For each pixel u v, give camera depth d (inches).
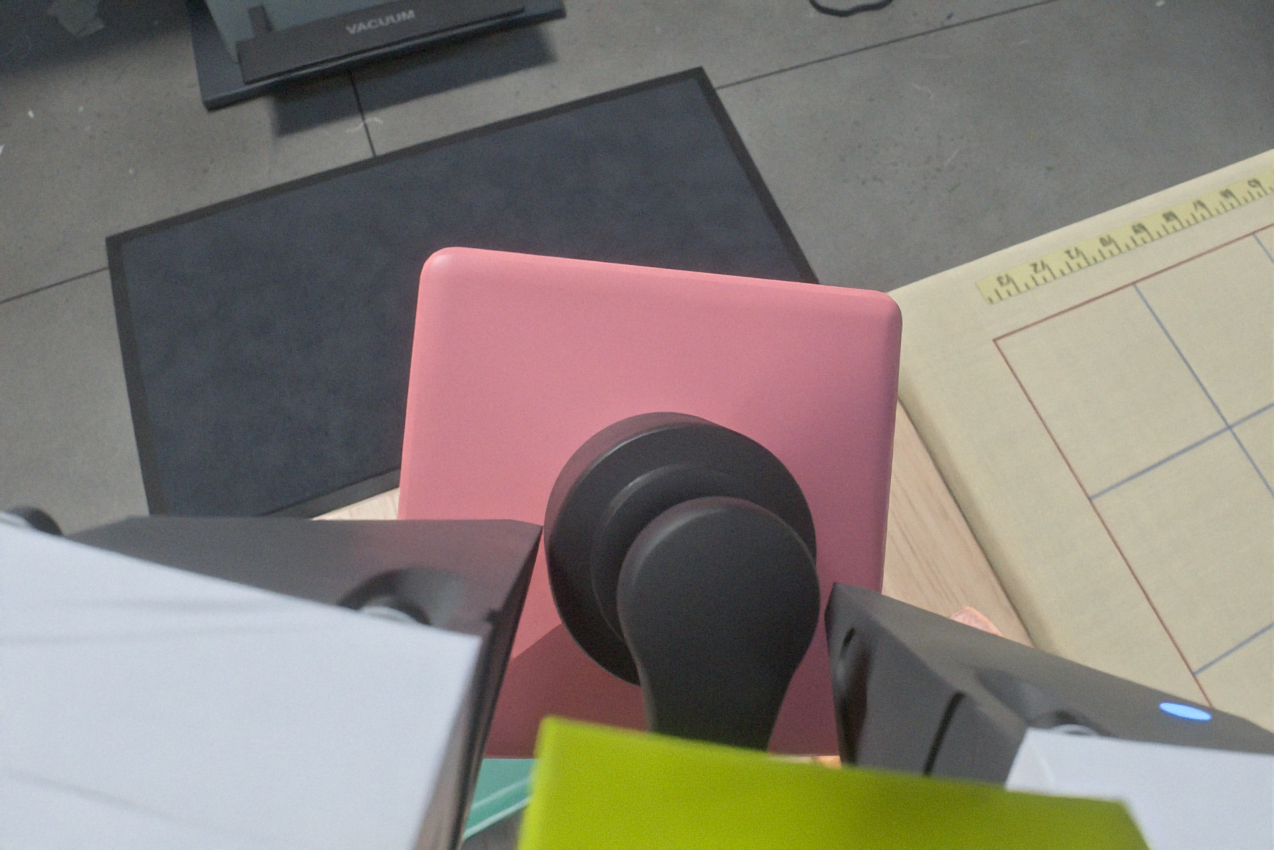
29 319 54.06
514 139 65.23
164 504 50.16
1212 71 78.96
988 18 78.02
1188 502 21.41
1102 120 74.30
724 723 4.06
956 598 20.43
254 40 58.75
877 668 4.23
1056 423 21.94
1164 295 24.12
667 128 67.50
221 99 62.63
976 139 71.48
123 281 56.13
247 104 63.97
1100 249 24.51
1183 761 2.80
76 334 54.14
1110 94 75.82
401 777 2.00
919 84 73.35
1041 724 3.13
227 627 2.26
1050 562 20.29
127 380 53.19
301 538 3.39
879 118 71.13
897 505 21.28
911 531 21.03
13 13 64.93
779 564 4.16
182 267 57.01
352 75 66.40
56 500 49.29
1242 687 19.46
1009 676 3.76
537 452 5.84
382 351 56.42
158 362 53.84
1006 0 79.40
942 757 3.40
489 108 66.64
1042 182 70.38
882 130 70.61
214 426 52.58
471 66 68.24
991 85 74.39
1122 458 21.73
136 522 2.96
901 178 68.69
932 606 20.27
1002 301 23.35
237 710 2.02
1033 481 21.15
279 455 52.41
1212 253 25.01
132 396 52.78
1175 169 72.94
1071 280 23.94
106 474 50.51
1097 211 69.80
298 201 60.49
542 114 66.83
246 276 57.40
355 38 59.92
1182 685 19.33
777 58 72.61
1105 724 3.24
